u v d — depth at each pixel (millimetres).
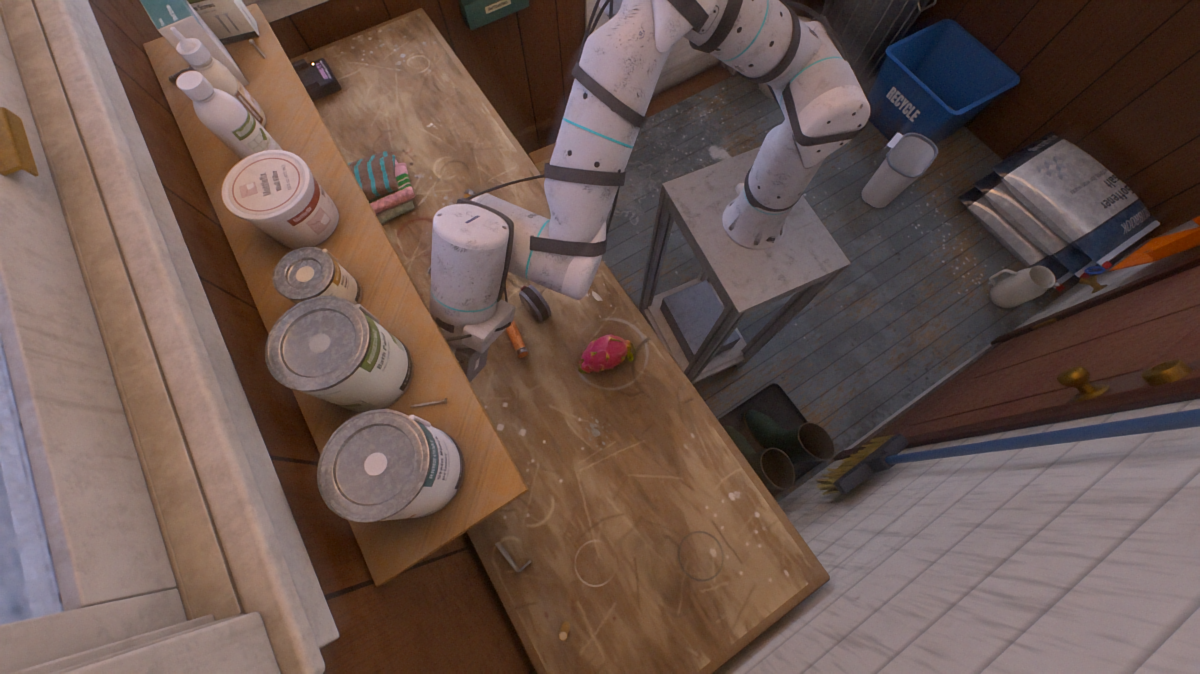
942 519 862
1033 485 779
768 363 1950
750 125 2378
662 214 1265
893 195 2099
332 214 651
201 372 398
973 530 765
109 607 290
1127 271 1732
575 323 1030
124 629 291
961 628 580
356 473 440
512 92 1806
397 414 454
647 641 828
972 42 2142
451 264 587
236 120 615
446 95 1246
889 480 1230
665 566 869
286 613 337
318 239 646
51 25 527
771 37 683
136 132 567
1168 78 1726
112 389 382
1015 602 565
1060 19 1890
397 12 1354
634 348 1004
